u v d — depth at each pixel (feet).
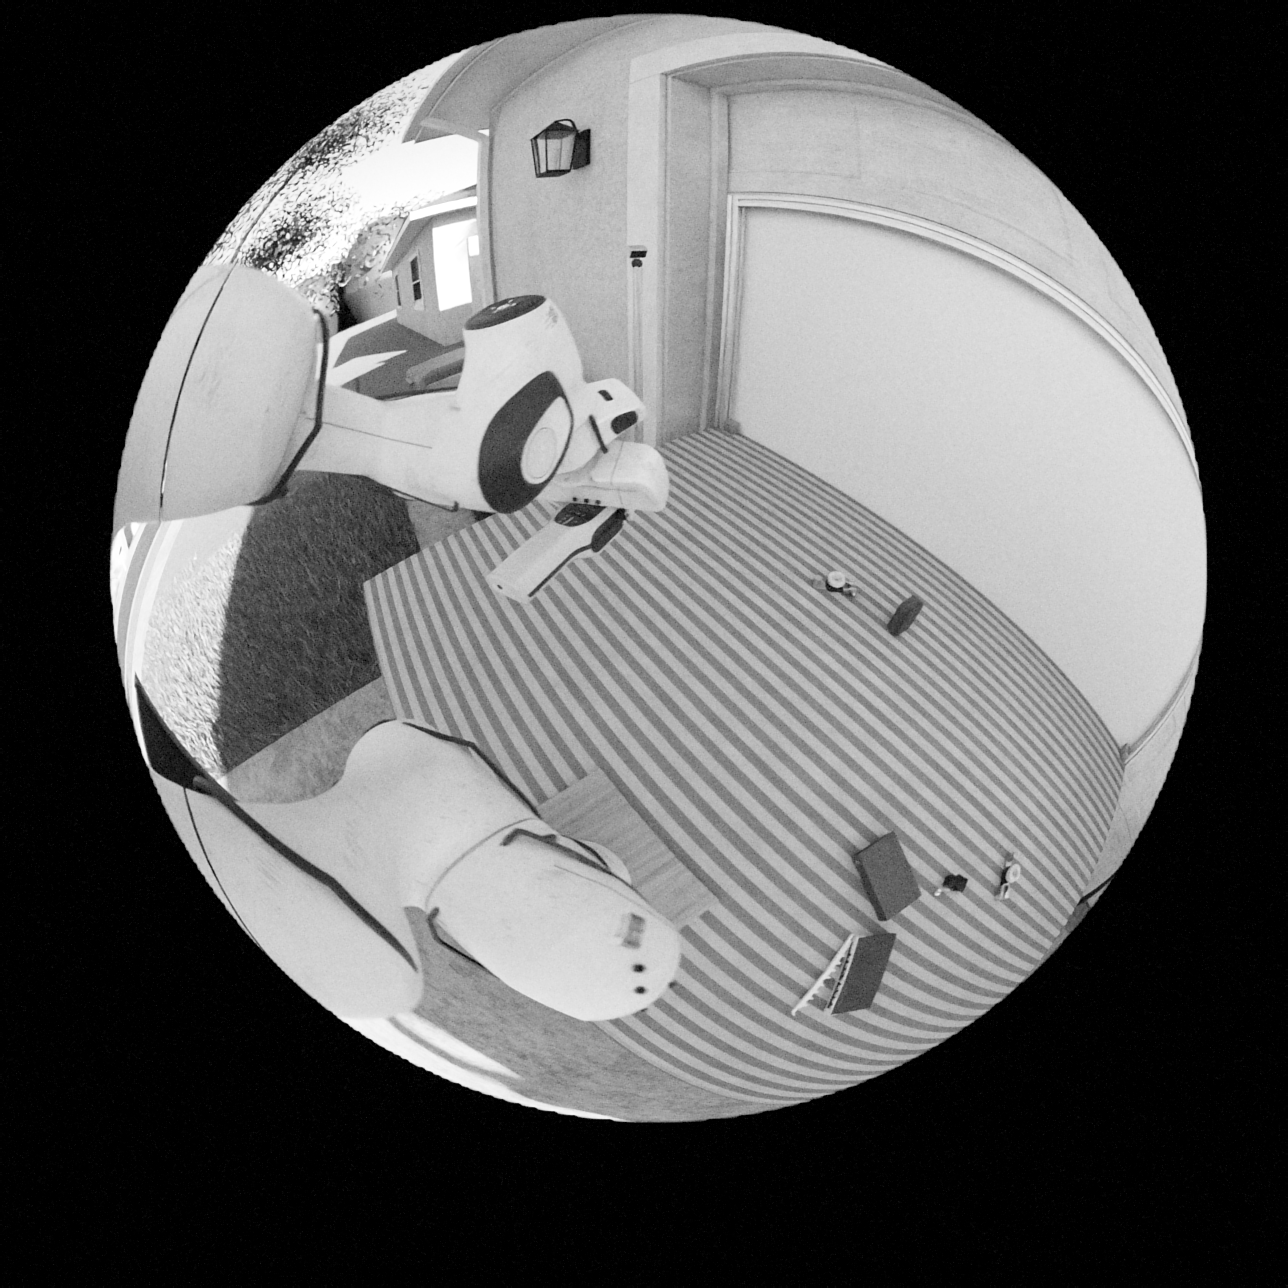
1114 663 1.382
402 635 2.335
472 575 2.737
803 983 0.937
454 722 1.947
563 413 0.961
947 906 1.048
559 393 0.908
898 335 2.315
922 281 1.867
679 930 1.235
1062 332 1.089
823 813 1.622
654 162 2.360
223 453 0.209
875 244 1.962
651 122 1.965
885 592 2.652
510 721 1.987
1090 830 0.816
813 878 1.377
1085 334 0.891
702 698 2.122
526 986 0.335
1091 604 1.611
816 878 1.375
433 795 0.535
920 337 2.170
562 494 1.581
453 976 1.949
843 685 2.146
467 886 0.441
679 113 1.859
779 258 2.710
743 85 1.384
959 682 2.076
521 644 2.345
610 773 1.816
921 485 2.802
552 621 2.474
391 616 2.441
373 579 2.687
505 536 3.033
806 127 1.614
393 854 0.356
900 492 3.010
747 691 2.148
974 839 1.302
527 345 0.830
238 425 0.217
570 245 4.144
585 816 1.616
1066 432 1.455
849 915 1.189
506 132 3.346
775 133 1.881
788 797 1.704
